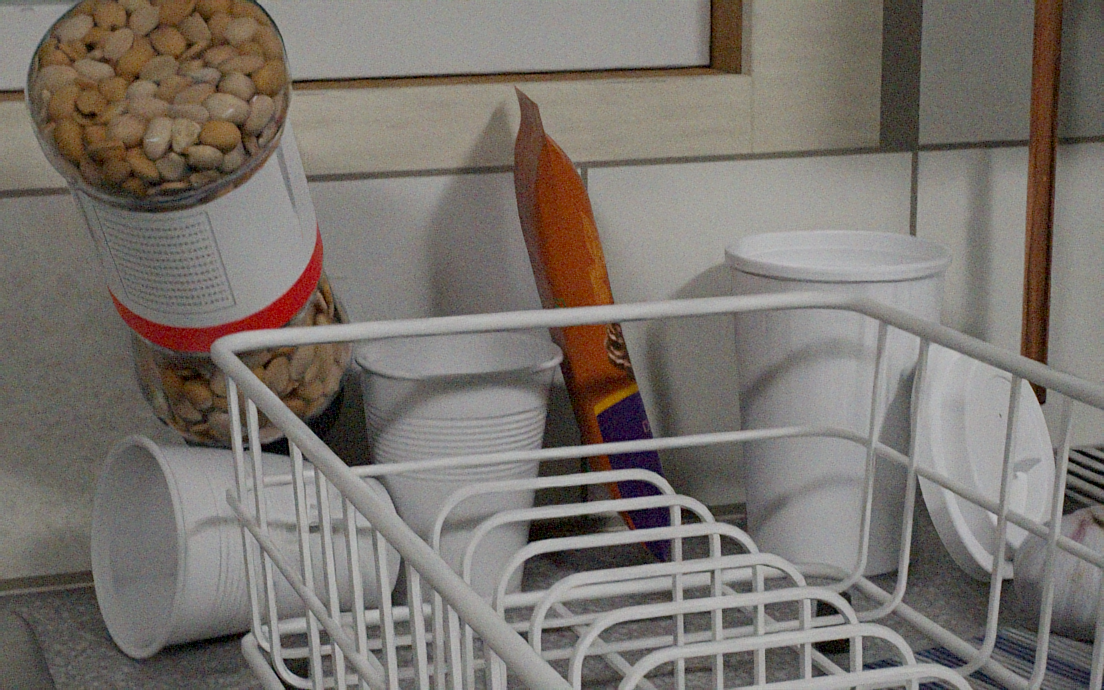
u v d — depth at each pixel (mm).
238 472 732
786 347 880
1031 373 704
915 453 779
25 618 855
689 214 948
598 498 960
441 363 898
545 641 828
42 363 871
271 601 712
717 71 969
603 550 936
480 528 640
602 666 802
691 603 564
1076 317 1020
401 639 762
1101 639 672
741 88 946
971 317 1002
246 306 772
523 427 846
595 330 855
